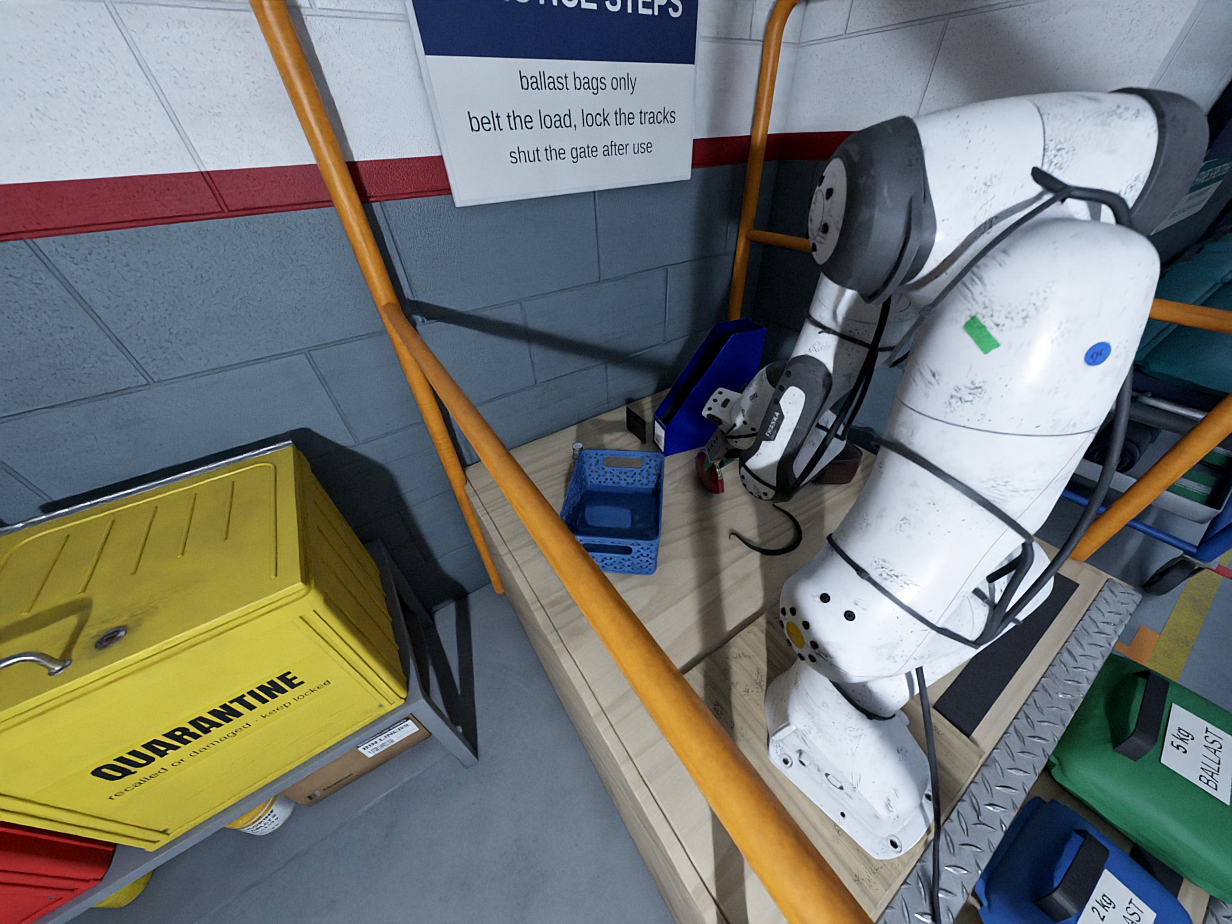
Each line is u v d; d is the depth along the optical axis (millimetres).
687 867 495
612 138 871
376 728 726
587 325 1097
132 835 572
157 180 579
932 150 247
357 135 668
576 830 905
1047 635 692
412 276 813
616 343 1183
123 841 564
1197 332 1003
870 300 302
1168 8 607
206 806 620
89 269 586
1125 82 660
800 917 155
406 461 1010
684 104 919
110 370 650
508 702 1115
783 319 1353
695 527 908
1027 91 746
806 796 529
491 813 934
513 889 838
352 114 652
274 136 619
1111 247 203
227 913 827
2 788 446
